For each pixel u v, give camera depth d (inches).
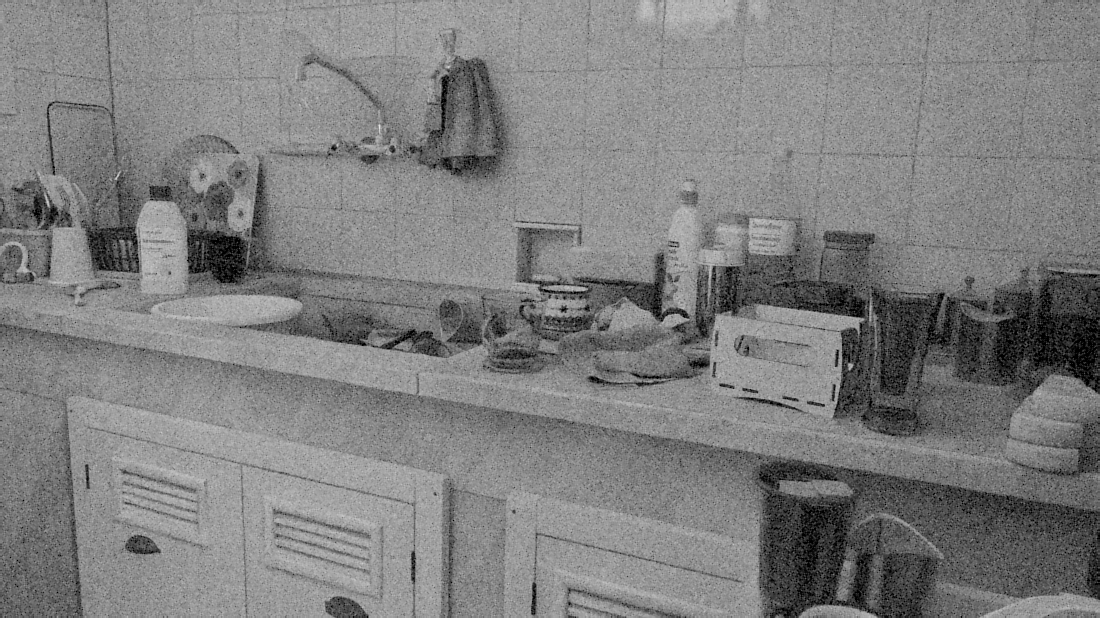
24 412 57.19
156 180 80.37
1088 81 47.23
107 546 53.96
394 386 40.94
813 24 53.00
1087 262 48.56
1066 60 47.57
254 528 47.85
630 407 35.66
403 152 62.45
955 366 43.20
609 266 56.10
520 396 37.93
